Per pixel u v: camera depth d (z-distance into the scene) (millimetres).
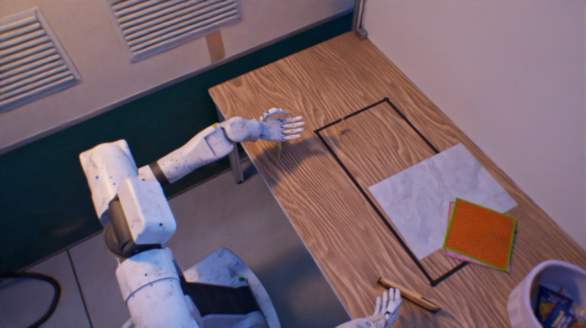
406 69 1705
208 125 1962
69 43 1309
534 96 1216
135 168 949
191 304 1032
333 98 1661
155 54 1510
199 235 2127
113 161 868
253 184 2292
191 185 2260
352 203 1399
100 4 1270
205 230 2142
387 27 1695
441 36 1446
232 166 2136
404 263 1283
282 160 1497
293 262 2045
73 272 2025
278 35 1769
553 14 1059
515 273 1263
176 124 1841
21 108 1387
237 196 2251
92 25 1305
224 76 1778
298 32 1816
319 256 1297
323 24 1866
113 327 1881
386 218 1368
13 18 1165
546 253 1298
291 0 1663
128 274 731
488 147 1479
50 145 1561
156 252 763
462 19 1330
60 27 1257
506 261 1275
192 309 1023
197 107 1831
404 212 1379
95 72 1434
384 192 1421
